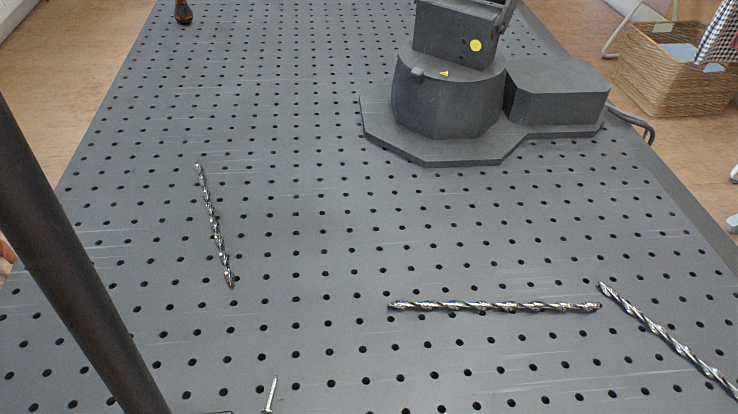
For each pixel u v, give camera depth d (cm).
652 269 44.5
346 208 48.9
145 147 55.0
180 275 42.1
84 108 202.8
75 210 47.3
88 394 34.2
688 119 213.2
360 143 57.0
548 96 56.6
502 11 49.9
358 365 36.6
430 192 51.1
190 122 58.9
